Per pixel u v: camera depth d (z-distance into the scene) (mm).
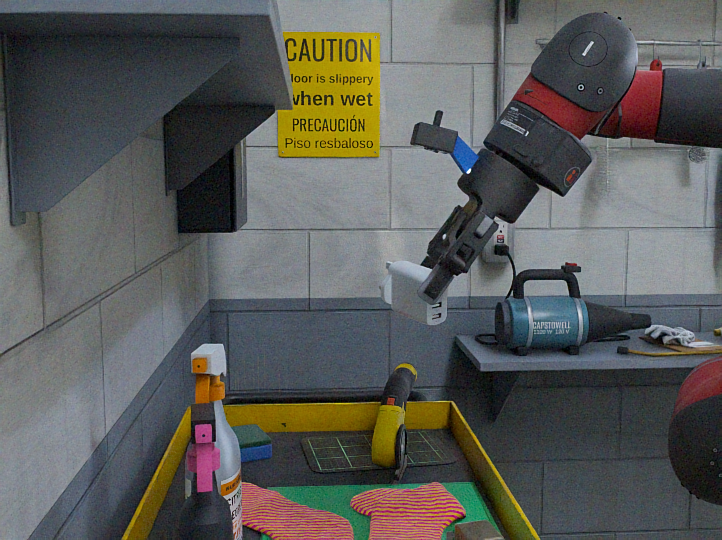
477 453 1260
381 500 1126
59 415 809
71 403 851
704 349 1901
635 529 2190
